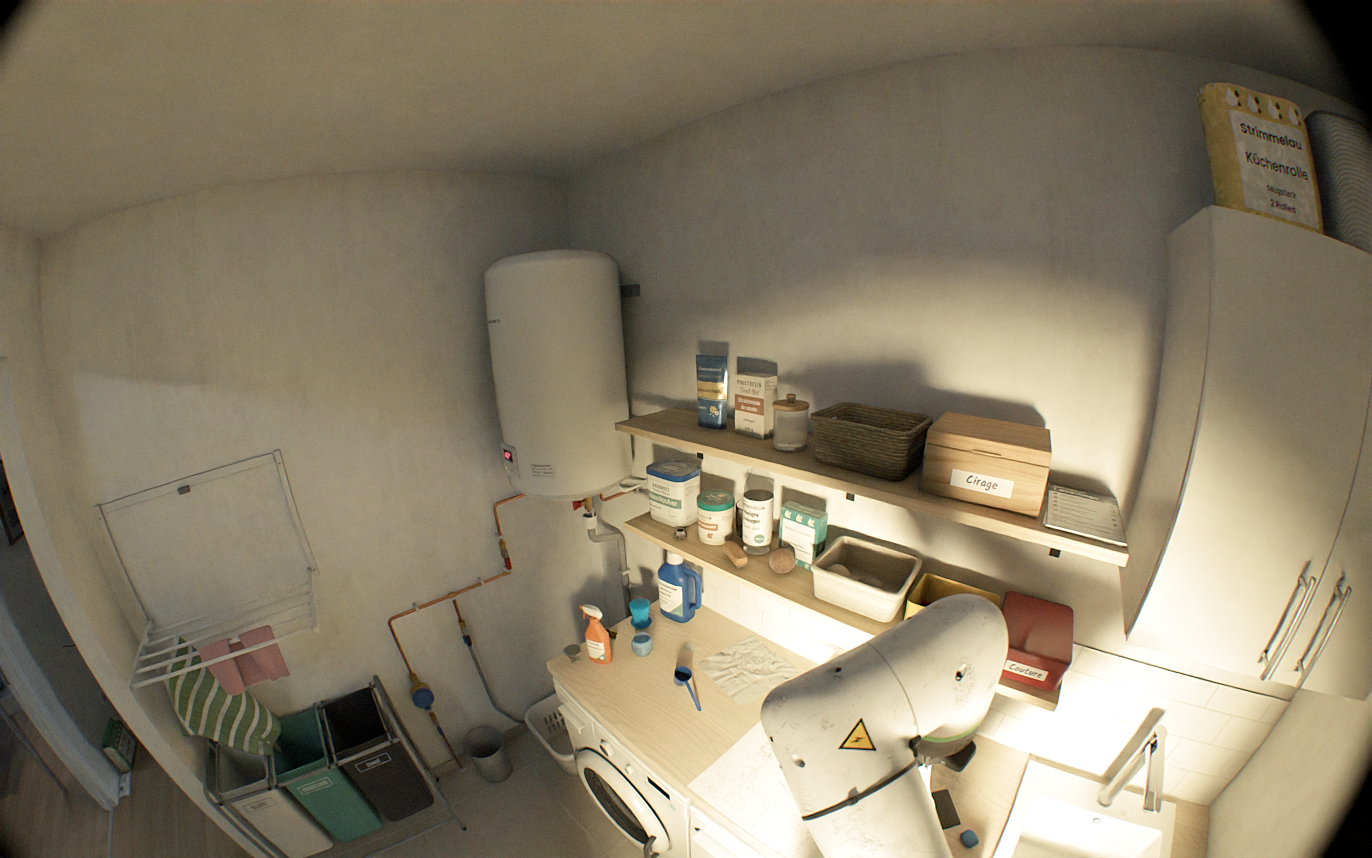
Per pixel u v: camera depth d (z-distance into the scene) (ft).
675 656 4.362
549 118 3.314
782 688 1.109
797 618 4.163
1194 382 1.074
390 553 4.618
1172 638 1.114
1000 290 2.282
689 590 4.769
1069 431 2.136
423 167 3.940
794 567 3.573
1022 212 2.017
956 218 2.352
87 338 1.872
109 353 2.101
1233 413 0.853
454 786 5.162
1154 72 0.961
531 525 5.917
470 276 4.717
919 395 2.890
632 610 4.778
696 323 4.287
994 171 2.055
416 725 5.033
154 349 2.479
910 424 2.823
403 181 3.907
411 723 4.977
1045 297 2.072
